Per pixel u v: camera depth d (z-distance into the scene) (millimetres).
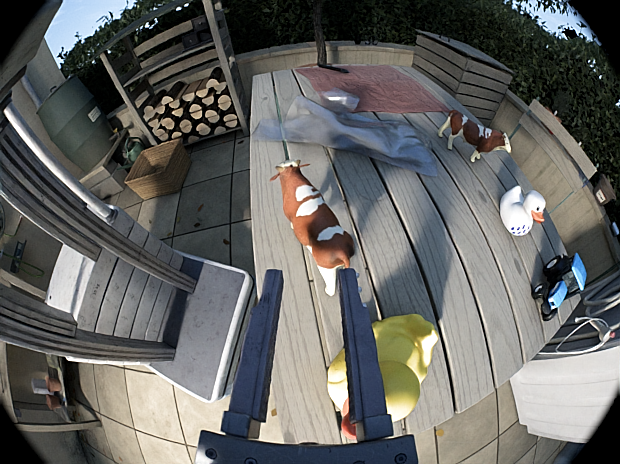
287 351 198
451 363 170
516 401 476
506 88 928
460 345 178
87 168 1081
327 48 1258
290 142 349
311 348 198
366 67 534
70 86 563
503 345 164
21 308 104
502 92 974
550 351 374
